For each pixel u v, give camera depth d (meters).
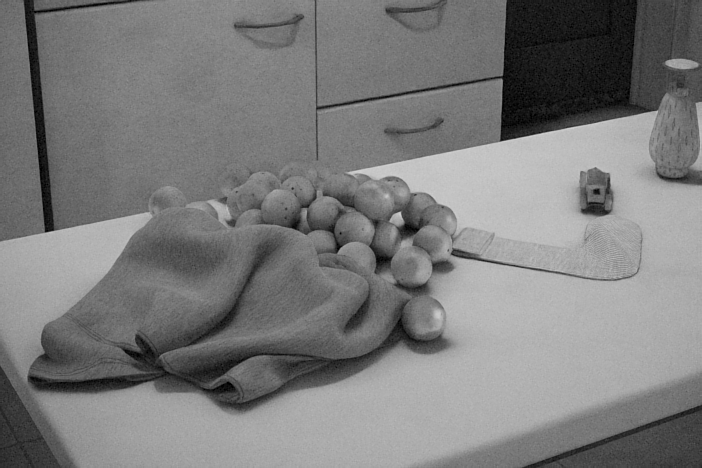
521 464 1.114
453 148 3.107
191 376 1.167
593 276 1.373
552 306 1.315
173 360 1.151
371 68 2.915
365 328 1.210
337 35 2.843
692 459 2.378
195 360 1.154
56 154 2.597
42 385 1.158
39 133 2.605
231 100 2.760
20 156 2.497
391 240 1.392
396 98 2.978
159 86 2.665
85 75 2.575
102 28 2.563
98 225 1.483
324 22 2.816
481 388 1.165
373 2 2.863
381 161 3.011
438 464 1.064
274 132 2.839
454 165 1.675
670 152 1.615
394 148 3.018
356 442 1.082
